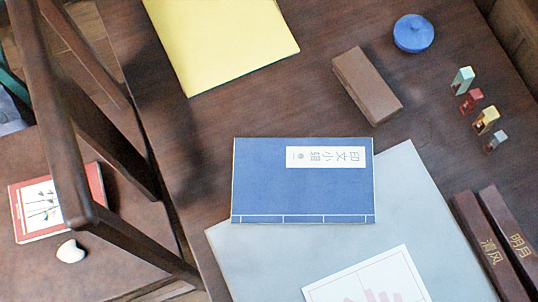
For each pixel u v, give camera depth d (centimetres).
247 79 95.6
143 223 119.1
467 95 91.1
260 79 95.6
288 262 85.9
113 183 121.6
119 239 80.7
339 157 90.2
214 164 90.7
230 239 86.7
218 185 89.6
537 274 84.4
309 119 93.6
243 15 98.7
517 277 84.2
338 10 100.3
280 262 85.8
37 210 115.2
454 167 91.6
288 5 100.3
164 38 96.9
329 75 96.2
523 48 97.8
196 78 94.7
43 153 123.3
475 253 87.3
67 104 77.8
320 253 86.4
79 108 83.5
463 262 86.6
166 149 91.3
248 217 86.7
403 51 98.1
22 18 73.9
